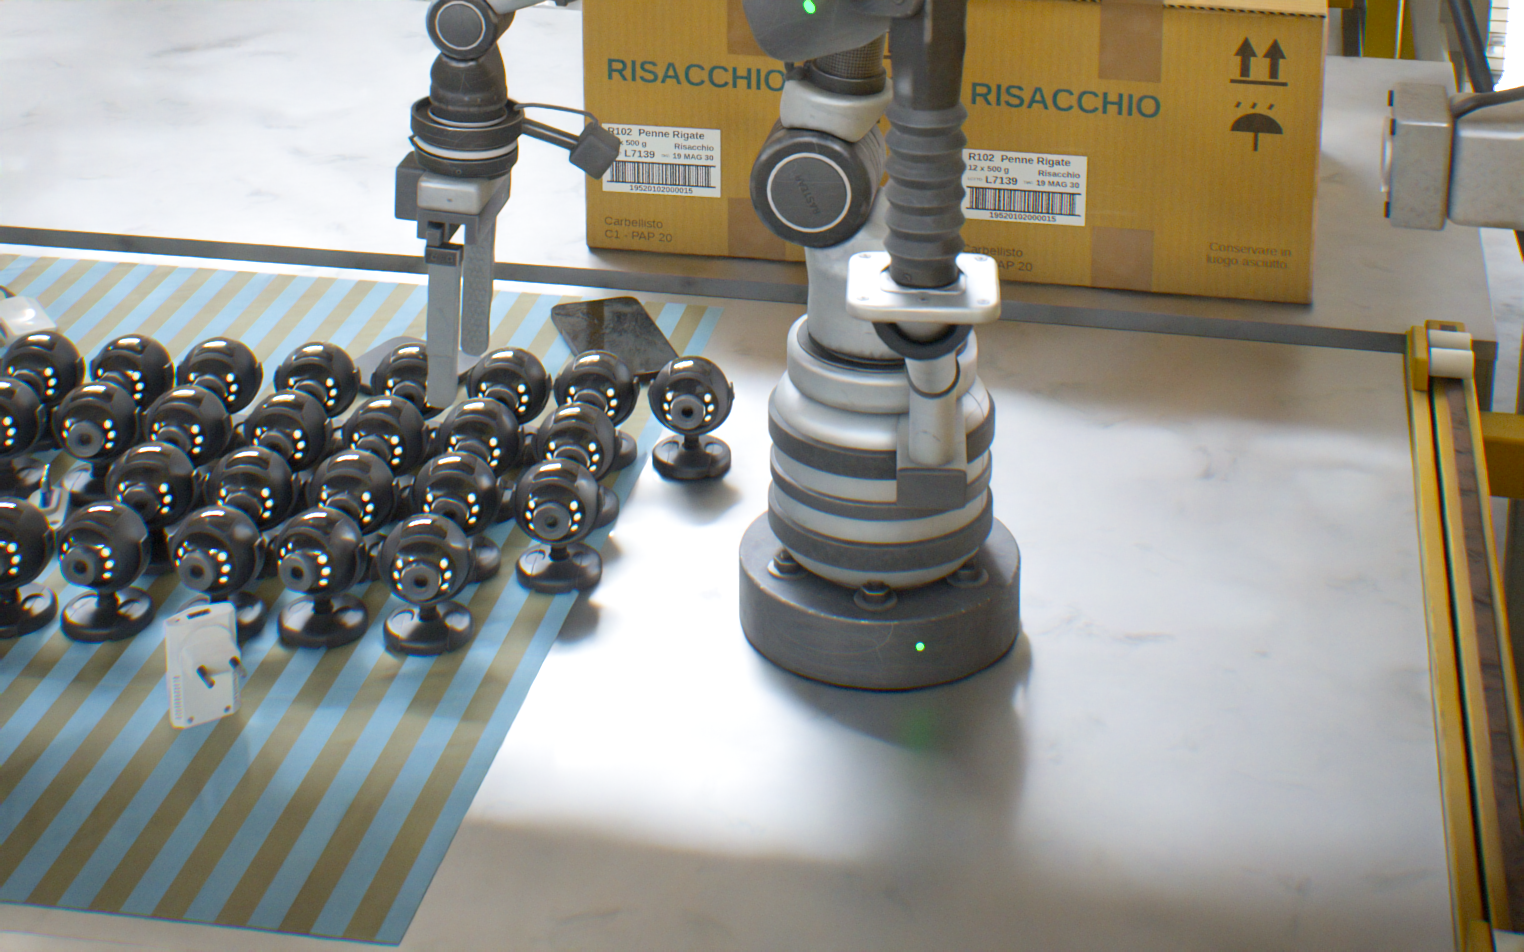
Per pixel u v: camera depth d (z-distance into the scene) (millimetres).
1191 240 2171
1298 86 2118
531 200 2391
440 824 1504
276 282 2224
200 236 2312
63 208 2376
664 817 1510
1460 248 2287
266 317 2157
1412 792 1537
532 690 1634
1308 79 2115
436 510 1729
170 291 2208
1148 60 2135
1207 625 1705
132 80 2714
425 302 2183
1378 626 1706
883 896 1443
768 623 1657
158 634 1698
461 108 1640
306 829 1502
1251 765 1560
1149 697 1626
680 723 1599
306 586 1660
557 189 2417
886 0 1109
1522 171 1482
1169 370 2061
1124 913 1431
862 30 1154
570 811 1516
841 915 1428
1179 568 1773
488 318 1747
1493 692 1585
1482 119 1488
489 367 1895
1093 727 1595
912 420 1549
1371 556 1790
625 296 2173
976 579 1660
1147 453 1929
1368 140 2543
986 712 1610
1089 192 2177
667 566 1775
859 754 1568
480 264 1733
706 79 2219
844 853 1479
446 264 1645
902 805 1521
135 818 1514
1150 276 2186
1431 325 2088
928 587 1656
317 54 2794
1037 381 2041
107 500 1702
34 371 1918
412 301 2185
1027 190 2185
